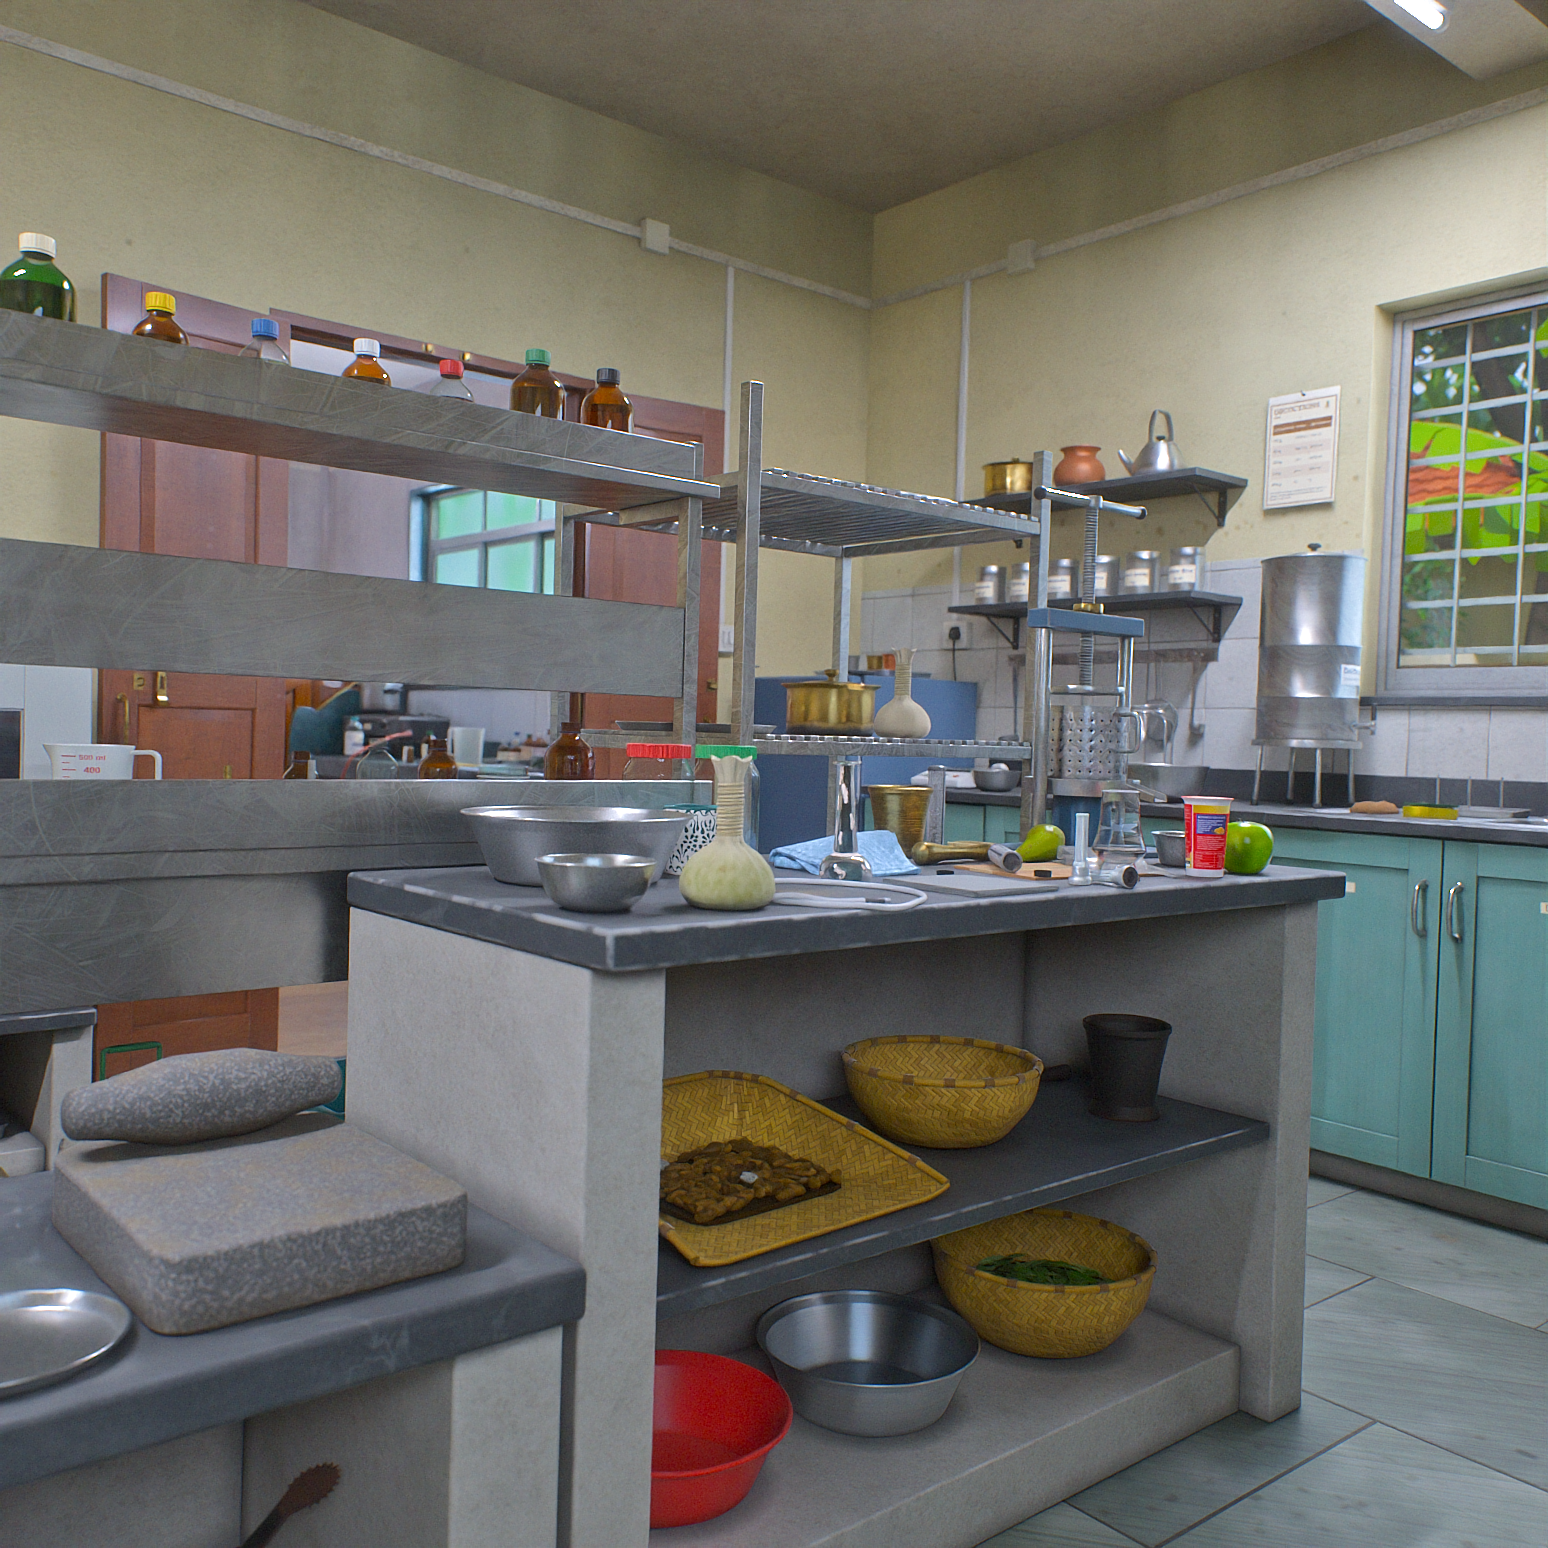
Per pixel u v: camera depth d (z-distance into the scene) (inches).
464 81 165.40
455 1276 48.58
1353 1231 116.82
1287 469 156.92
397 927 63.11
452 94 164.50
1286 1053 82.69
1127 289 174.23
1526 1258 112.22
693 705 81.01
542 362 76.95
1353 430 152.12
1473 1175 119.26
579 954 51.30
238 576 64.20
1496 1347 95.24
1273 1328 82.97
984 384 191.77
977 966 93.72
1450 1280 106.86
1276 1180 82.73
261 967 66.14
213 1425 41.66
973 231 193.44
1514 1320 99.85
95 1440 39.55
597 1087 51.64
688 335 187.49
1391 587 153.19
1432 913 121.79
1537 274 140.10
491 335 168.88
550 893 54.40
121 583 61.04
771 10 151.01
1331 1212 121.40
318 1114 58.83
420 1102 61.30
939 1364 77.87
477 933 57.12
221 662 63.87
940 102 171.32
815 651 204.42
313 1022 184.78
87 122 139.94
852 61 161.68
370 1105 65.13
